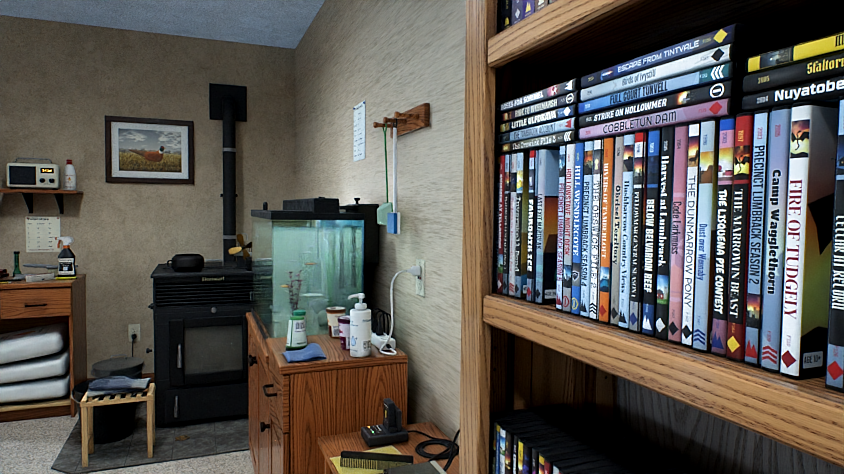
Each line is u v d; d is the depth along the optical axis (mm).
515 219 729
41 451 2764
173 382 3020
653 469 642
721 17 596
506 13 746
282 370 1538
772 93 403
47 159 3358
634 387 868
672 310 489
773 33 444
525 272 720
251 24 3455
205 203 3807
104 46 3541
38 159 3342
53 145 3467
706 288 453
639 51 726
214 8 3184
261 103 3909
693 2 554
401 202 1914
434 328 1653
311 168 3433
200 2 3092
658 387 467
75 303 3260
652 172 508
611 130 560
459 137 1485
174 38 3687
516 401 843
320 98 3166
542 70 823
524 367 843
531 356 843
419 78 1750
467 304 794
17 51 3375
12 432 2989
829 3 552
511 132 739
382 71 2100
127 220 3638
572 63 789
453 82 1518
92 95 3530
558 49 721
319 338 1868
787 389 368
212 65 3780
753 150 417
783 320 394
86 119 3525
